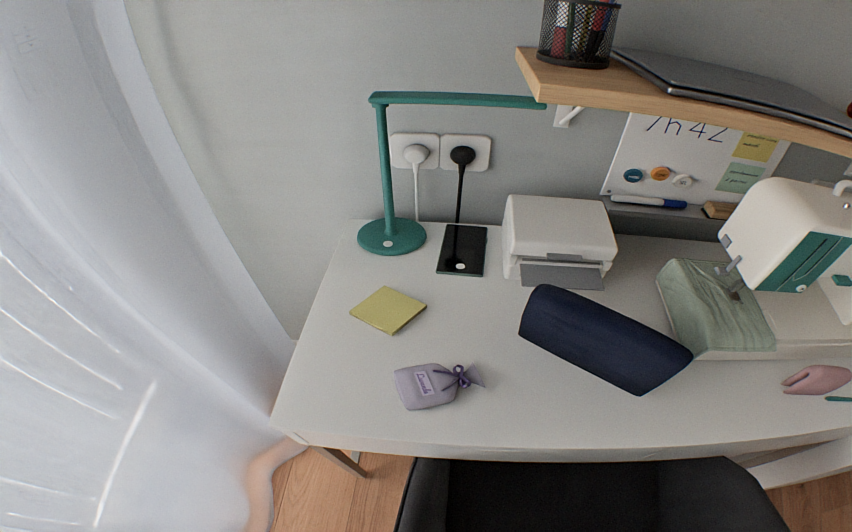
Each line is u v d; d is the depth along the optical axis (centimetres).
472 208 75.9
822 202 34.1
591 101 33.2
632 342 41.3
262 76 54.8
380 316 58.4
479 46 48.3
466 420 47.0
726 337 45.5
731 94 30.0
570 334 47.7
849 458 47.2
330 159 68.8
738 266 42.9
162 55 50.9
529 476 64.9
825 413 41.9
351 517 95.6
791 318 47.3
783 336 45.1
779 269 36.5
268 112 60.8
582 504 59.9
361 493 101.2
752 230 40.2
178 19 45.3
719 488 46.7
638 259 67.8
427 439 45.3
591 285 56.2
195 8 43.8
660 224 73.2
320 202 78.3
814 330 45.3
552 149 62.2
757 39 37.7
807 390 43.0
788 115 30.1
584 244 56.2
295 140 65.6
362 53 50.8
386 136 53.8
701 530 44.7
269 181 74.4
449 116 59.2
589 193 69.2
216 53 51.0
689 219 62.8
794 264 35.4
